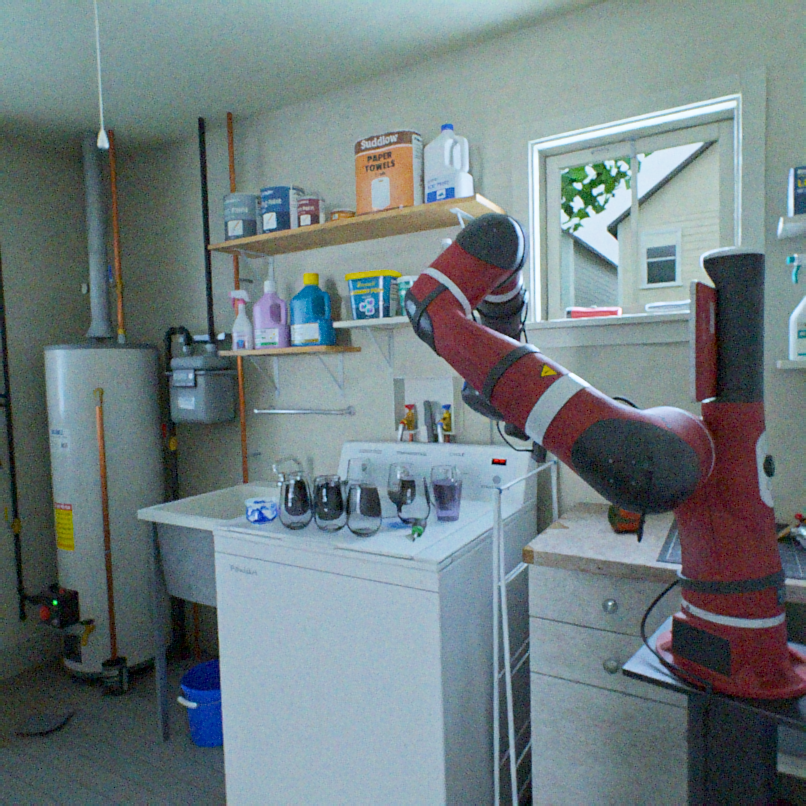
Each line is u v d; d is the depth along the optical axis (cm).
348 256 229.6
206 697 207.4
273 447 255.7
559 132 184.6
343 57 204.0
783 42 155.5
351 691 139.9
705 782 77.5
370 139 199.3
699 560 86.0
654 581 128.1
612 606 132.5
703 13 164.3
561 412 77.6
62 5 171.3
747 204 160.7
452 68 202.9
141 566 258.8
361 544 137.3
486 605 148.7
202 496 228.0
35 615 274.8
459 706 135.0
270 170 246.6
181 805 182.4
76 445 246.6
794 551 133.9
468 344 85.9
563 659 142.3
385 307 204.1
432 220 197.5
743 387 82.7
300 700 148.4
